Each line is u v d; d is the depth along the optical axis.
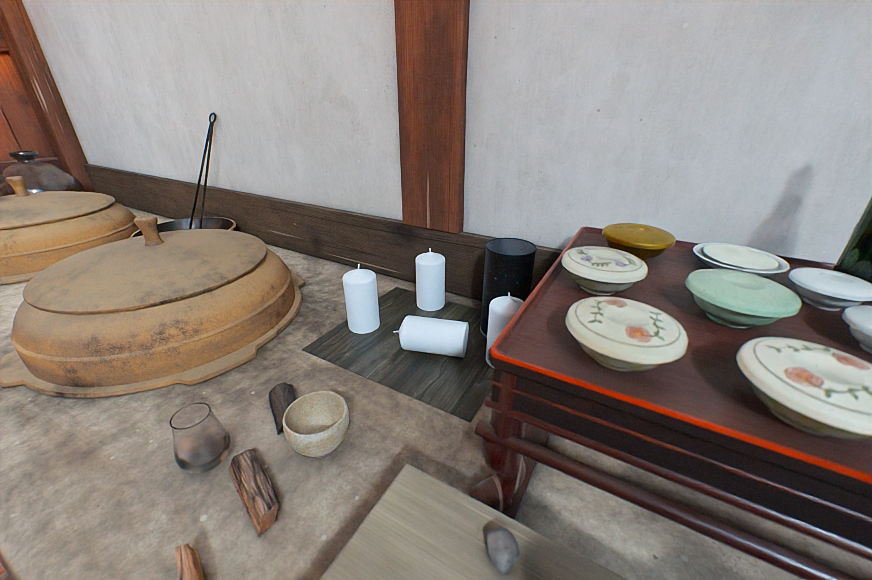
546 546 0.346
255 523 0.446
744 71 0.563
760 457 0.268
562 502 0.478
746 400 0.312
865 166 0.539
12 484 0.495
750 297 0.383
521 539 0.352
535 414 0.364
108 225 1.201
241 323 0.738
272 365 0.719
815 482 0.261
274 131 1.101
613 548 0.429
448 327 0.716
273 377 0.688
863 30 0.492
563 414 0.347
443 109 0.795
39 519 0.455
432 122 0.819
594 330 0.328
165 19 1.144
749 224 0.632
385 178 0.969
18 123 1.676
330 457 0.536
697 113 0.609
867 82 0.508
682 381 0.333
